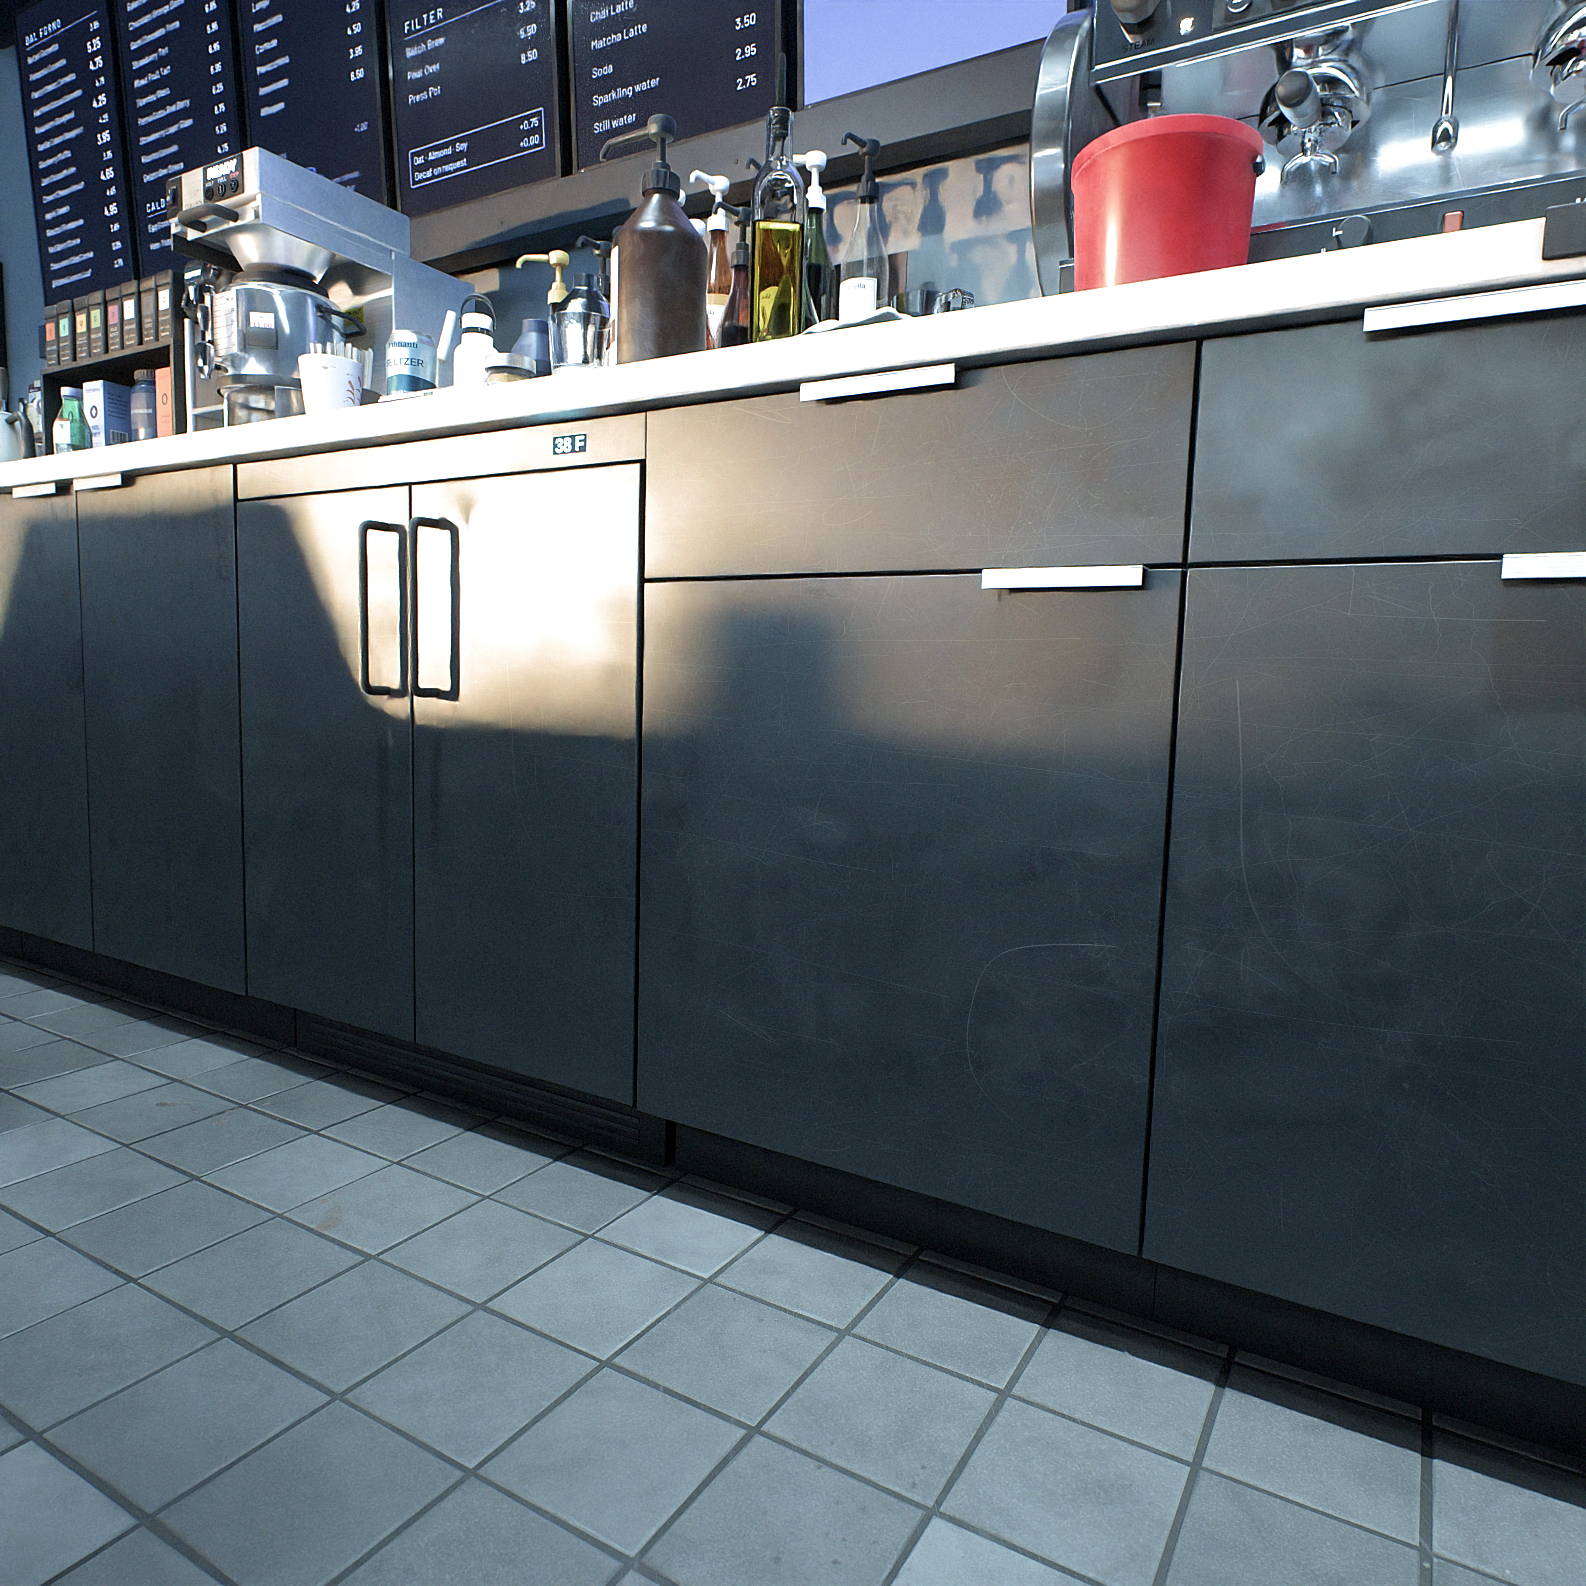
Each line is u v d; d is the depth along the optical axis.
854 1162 1.095
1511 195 0.897
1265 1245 0.897
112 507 1.714
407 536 1.307
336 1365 0.933
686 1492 0.800
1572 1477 0.841
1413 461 0.802
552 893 1.283
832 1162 1.109
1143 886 0.927
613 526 1.195
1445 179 1.112
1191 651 0.893
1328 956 0.856
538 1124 1.429
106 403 2.200
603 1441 0.850
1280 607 0.856
